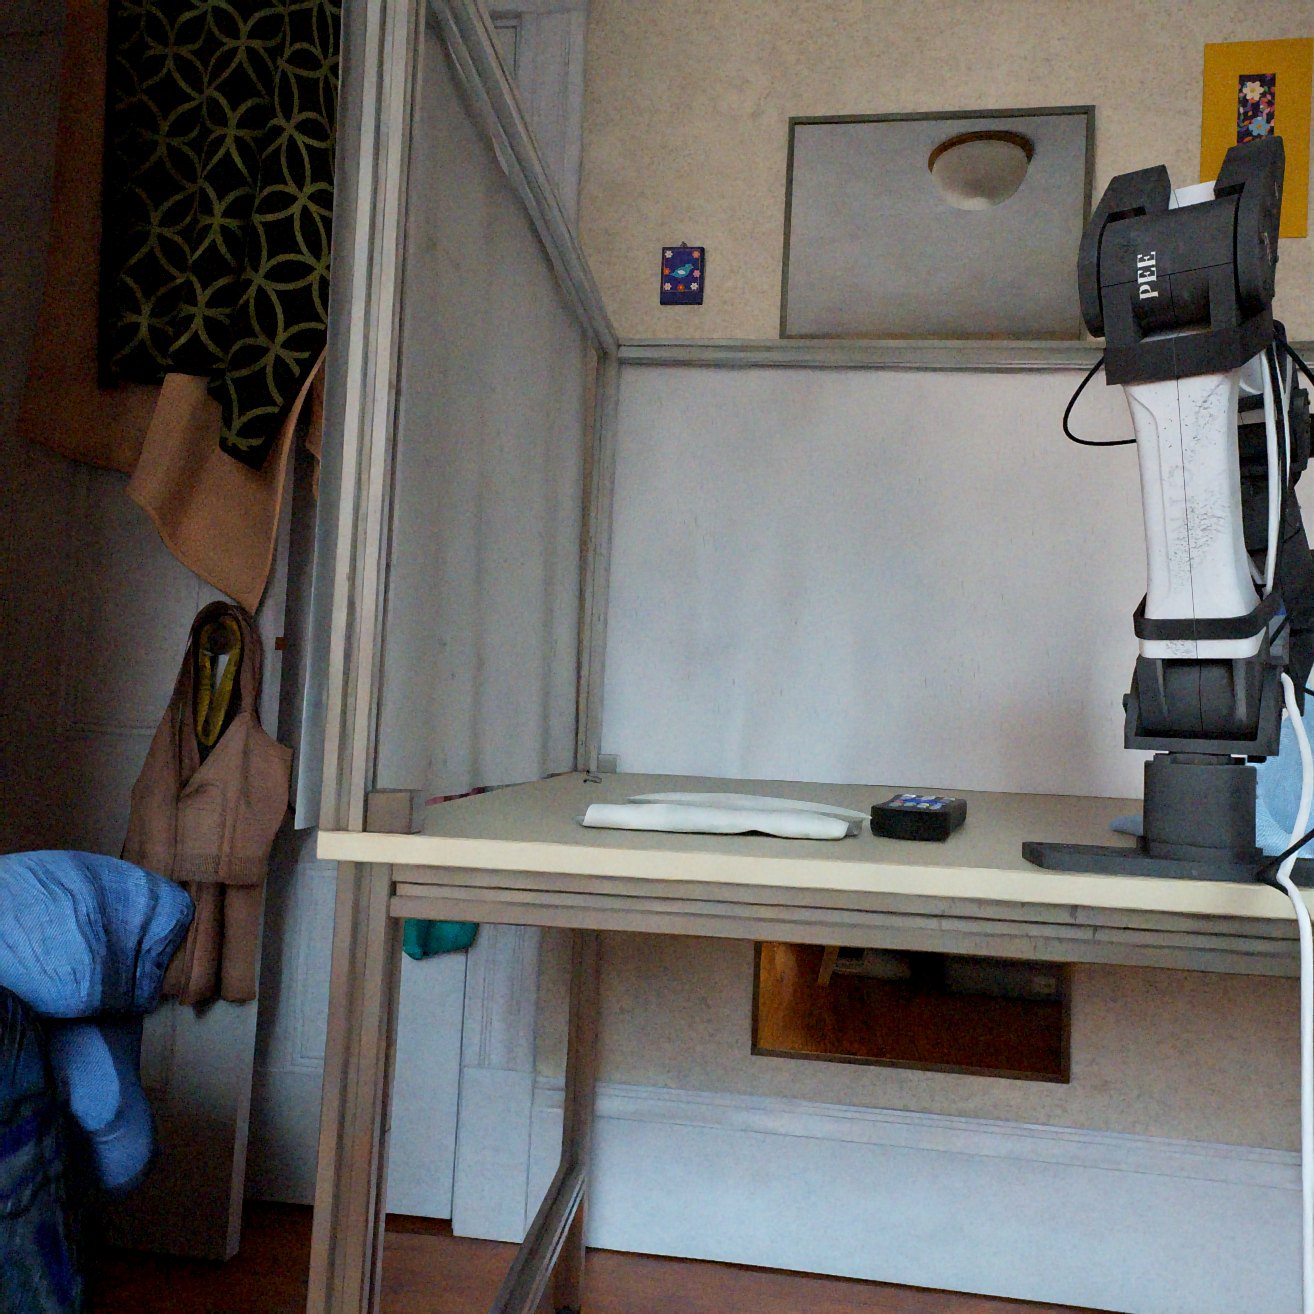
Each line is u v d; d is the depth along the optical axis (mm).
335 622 710
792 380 1668
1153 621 687
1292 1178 1652
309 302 1655
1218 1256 1656
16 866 716
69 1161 644
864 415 1657
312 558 1940
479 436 1088
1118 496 1619
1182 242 600
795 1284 1701
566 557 1559
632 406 1696
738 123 1882
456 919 700
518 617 1264
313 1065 1885
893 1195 1722
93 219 1789
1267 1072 1679
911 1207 1718
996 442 1643
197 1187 1688
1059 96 1812
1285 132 1759
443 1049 1853
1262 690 681
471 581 1076
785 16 1883
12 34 1884
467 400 1048
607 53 1922
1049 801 1418
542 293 1323
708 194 1882
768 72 1881
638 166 1902
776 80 1878
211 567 1734
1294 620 874
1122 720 1603
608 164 1909
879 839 809
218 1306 1576
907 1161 1723
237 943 1641
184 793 1608
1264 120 1765
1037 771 1602
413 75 747
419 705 908
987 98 1828
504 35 1952
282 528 1745
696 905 694
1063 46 1817
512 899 706
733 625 1650
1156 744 695
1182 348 616
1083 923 663
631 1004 1813
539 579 1340
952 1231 1708
